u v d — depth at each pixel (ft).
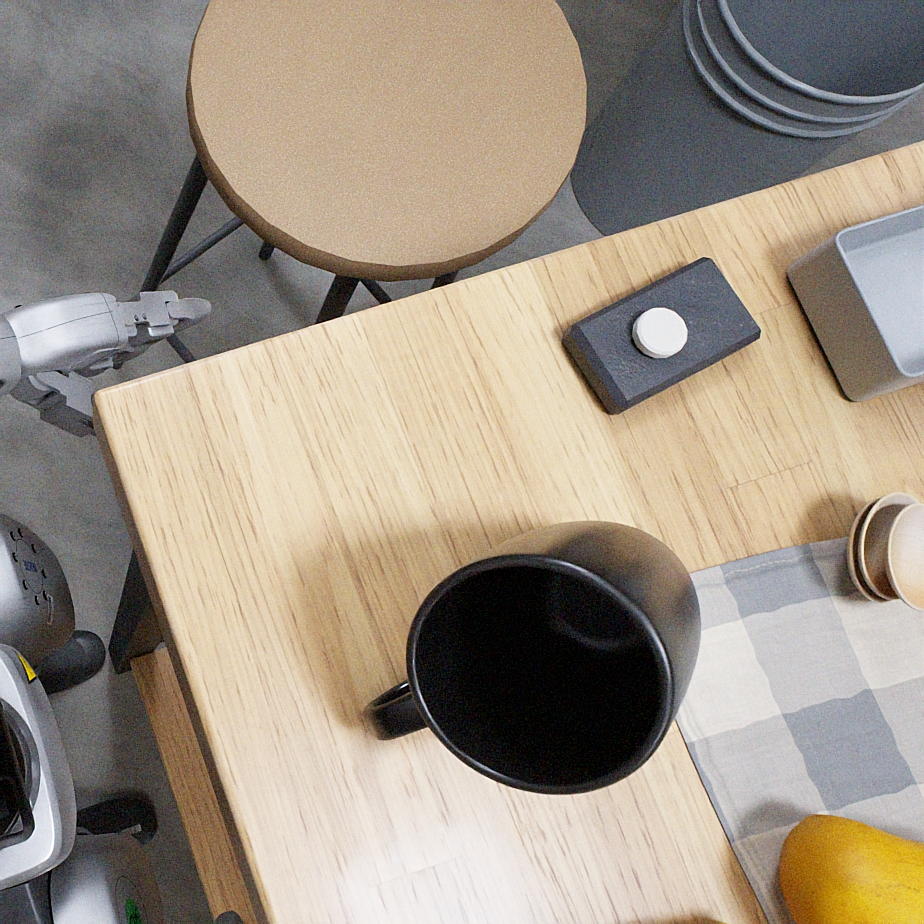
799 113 3.458
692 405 1.330
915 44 3.632
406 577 1.285
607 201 4.374
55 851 1.588
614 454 1.317
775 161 3.734
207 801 3.341
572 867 1.215
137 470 1.312
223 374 1.338
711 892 1.209
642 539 1.044
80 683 4.137
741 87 3.487
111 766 4.071
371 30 2.462
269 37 2.454
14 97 4.667
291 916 1.203
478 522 1.299
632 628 1.184
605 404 1.317
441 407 1.329
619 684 1.158
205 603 1.278
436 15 2.469
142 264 4.503
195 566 1.287
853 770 1.235
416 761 1.239
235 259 4.509
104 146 4.618
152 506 1.302
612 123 4.195
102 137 4.627
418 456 1.316
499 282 1.365
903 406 1.331
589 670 1.207
